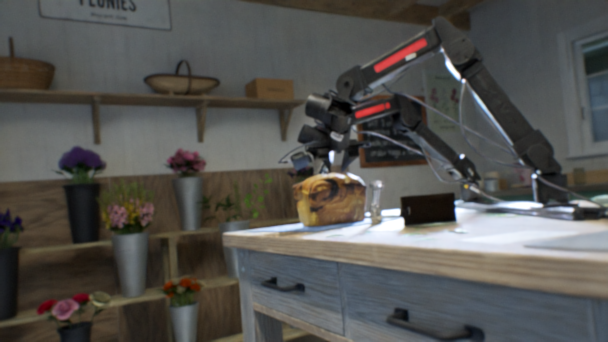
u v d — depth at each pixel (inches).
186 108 130.27
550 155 37.02
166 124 127.27
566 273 18.68
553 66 158.42
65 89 116.28
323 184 49.61
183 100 122.20
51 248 99.02
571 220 32.96
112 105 121.14
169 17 129.99
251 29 141.91
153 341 121.17
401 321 26.94
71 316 112.80
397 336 29.91
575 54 154.03
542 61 161.68
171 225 125.49
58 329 84.94
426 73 174.32
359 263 30.80
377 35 165.43
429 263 25.16
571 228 28.53
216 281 108.80
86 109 118.16
